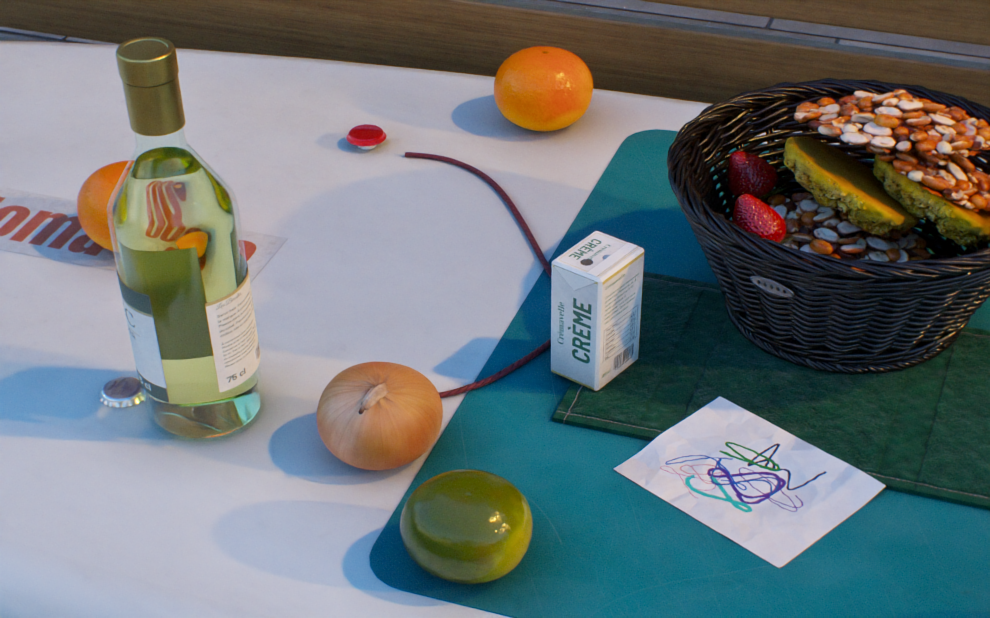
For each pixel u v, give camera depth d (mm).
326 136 1408
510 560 958
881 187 1128
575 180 1345
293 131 1415
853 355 1113
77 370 1158
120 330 1195
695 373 1136
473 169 1354
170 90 943
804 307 1070
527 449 1083
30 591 1004
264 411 1120
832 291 1040
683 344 1162
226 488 1059
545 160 1371
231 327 1039
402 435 1036
